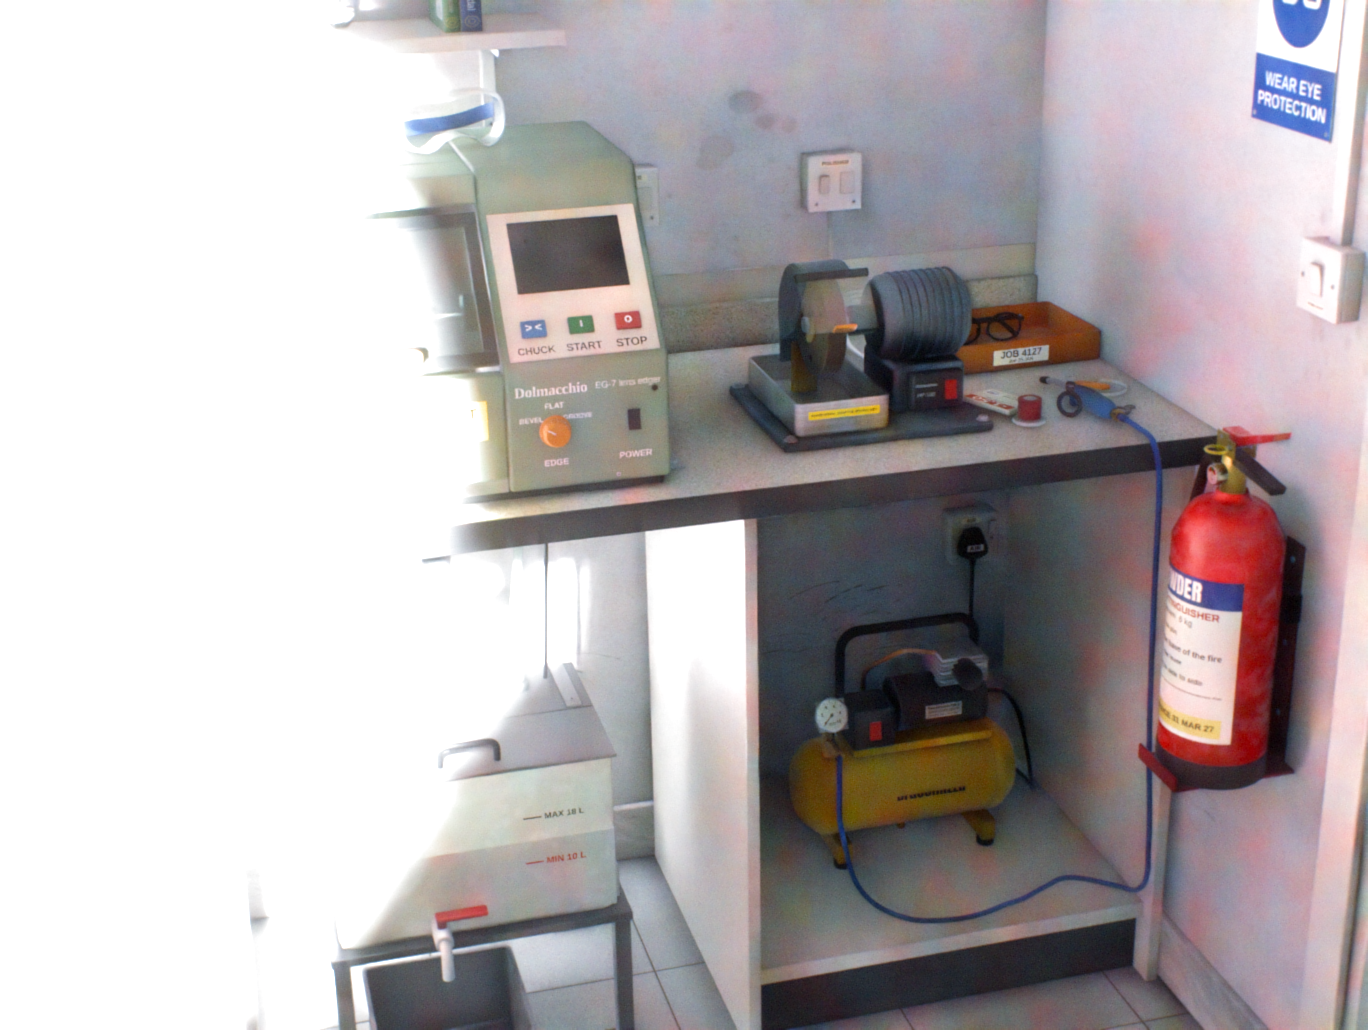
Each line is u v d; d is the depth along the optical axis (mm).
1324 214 2335
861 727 2966
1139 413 2703
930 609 3316
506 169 2458
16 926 2744
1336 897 2444
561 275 2429
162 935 3128
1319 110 2316
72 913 2755
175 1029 2897
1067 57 2956
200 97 2724
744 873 2720
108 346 2803
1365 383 2292
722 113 2927
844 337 2599
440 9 2625
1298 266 2403
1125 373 2874
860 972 2862
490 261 2421
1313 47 2313
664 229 2965
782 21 2903
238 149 2609
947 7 2963
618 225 2467
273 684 3051
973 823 3107
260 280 2344
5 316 2756
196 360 2827
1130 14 2748
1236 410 2585
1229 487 2406
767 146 2963
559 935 3104
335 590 3025
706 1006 2921
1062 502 3057
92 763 3017
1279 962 2636
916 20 2957
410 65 2784
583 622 3154
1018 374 2880
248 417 2312
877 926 2886
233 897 2508
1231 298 2566
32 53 2516
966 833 3126
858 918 2907
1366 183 2246
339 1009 2710
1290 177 2398
